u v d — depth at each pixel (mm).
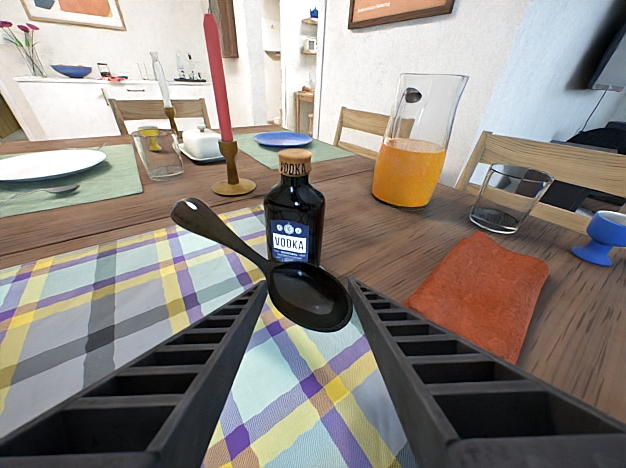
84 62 2294
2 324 210
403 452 148
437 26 829
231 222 368
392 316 104
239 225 361
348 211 417
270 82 4987
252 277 270
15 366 181
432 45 858
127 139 775
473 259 296
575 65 1082
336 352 201
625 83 1465
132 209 392
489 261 297
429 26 849
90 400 59
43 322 213
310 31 3358
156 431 58
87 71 2142
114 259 286
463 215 422
